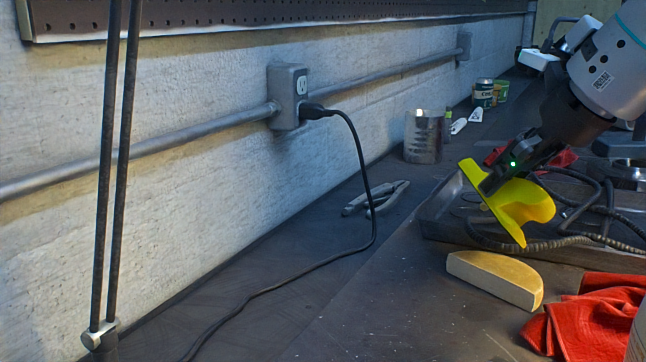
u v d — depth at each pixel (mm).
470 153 1397
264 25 770
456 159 1353
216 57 714
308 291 723
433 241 871
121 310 620
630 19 528
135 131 602
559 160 1277
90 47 533
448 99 1952
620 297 638
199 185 718
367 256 825
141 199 626
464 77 2150
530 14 3573
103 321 480
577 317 588
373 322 647
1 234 476
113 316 479
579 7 3400
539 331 595
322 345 603
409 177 1209
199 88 691
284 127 842
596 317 596
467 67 2176
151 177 635
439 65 1770
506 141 1522
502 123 1759
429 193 1096
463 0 1865
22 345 510
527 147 606
